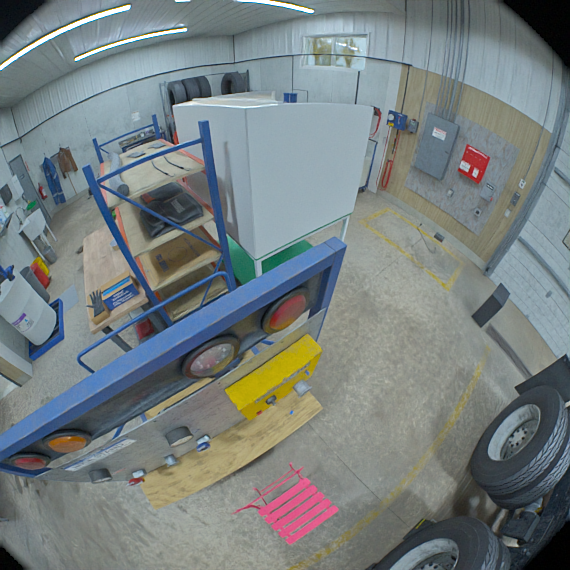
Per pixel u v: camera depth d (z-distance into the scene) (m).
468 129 1.847
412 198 3.364
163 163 1.190
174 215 1.279
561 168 0.852
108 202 0.932
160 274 1.506
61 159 3.465
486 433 1.306
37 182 3.346
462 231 2.836
